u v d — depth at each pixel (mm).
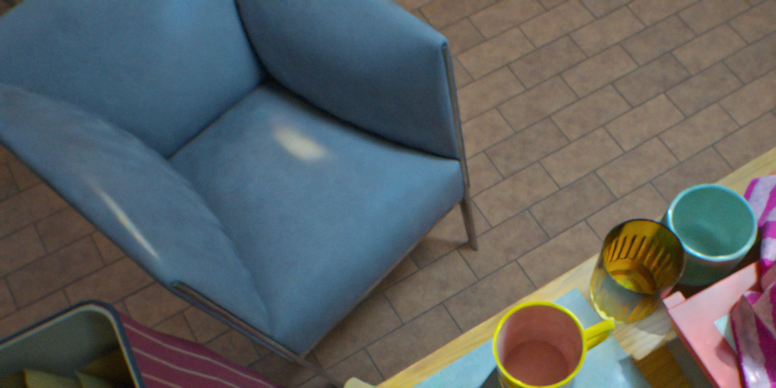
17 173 1562
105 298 1449
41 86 841
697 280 480
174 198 825
